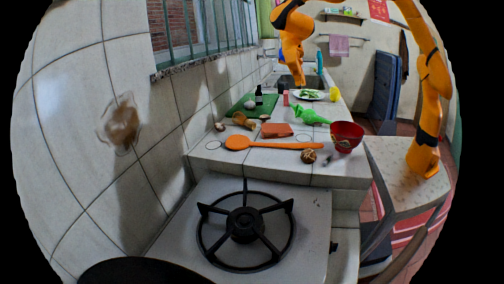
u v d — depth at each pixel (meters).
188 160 0.606
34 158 0.143
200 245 0.342
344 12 1.654
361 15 1.625
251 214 0.379
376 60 1.785
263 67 1.494
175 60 0.544
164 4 0.429
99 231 0.284
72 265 0.163
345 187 0.426
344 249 0.349
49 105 0.179
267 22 1.220
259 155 0.546
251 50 1.167
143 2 0.340
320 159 0.487
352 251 0.334
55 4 0.082
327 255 0.277
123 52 0.333
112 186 0.338
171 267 0.186
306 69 1.713
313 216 0.373
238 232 0.341
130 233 0.376
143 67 0.400
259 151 0.565
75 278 0.144
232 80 0.919
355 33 1.813
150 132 0.451
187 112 0.599
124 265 0.182
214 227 0.386
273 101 0.914
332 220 0.443
